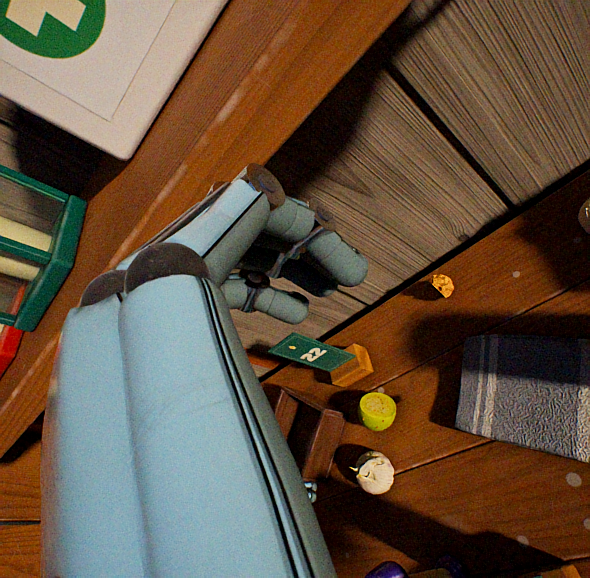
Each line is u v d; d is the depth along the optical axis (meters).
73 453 0.065
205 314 0.065
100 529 0.057
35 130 0.426
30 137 0.438
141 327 0.063
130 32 0.229
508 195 0.600
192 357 0.059
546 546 0.435
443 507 0.528
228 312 0.071
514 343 0.505
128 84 0.250
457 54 0.431
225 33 0.215
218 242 0.081
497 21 0.410
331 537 0.639
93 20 0.222
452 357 0.588
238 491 0.050
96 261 0.265
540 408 0.460
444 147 0.523
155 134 0.262
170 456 0.053
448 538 0.510
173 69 0.248
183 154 0.195
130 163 0.294
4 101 0.399
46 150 0.452
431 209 0.610
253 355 0.879
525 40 0.429
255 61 0.162
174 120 0.235
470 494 0.509
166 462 0.052
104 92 0.251
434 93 0.456
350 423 0.686
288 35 0.153
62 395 0.071
